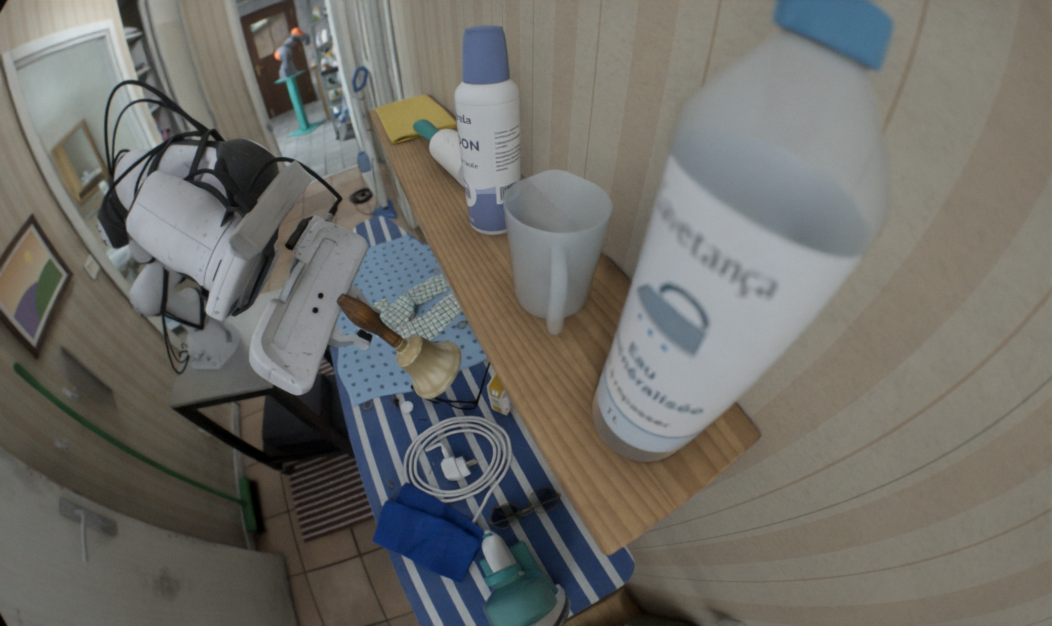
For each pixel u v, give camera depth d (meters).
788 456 0.205
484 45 0.218
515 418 0.667
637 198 0.269
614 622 0.709
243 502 1.091
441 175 0.438
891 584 0.112
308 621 0.910
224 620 0.547
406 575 0.472
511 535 0.528
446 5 0.425
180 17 1.138
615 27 0.199
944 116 0.058
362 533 1.202
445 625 0.421
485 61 0.227
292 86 3.470
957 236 0.072
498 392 0.596
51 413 0.306
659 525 0.459
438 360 0.410
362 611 0.987
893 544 0.117
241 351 0.850
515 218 0.353
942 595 0.066
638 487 0.205
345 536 1.184
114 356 0.675
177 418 0.962
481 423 0.654
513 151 0.294
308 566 1.071
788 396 0.195
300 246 0.330
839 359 0.152
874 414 0.134
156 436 0.788
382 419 0.655
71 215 0.478
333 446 1.222
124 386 0.693
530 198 0.401
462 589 0.464
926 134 0.070
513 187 0.323
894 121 0.082
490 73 0.236
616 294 0.308
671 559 0.459
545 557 0.504
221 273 0.217
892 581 0.111
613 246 0.327
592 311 0.296
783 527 0.221
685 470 0.211
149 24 0.806
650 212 0.262
